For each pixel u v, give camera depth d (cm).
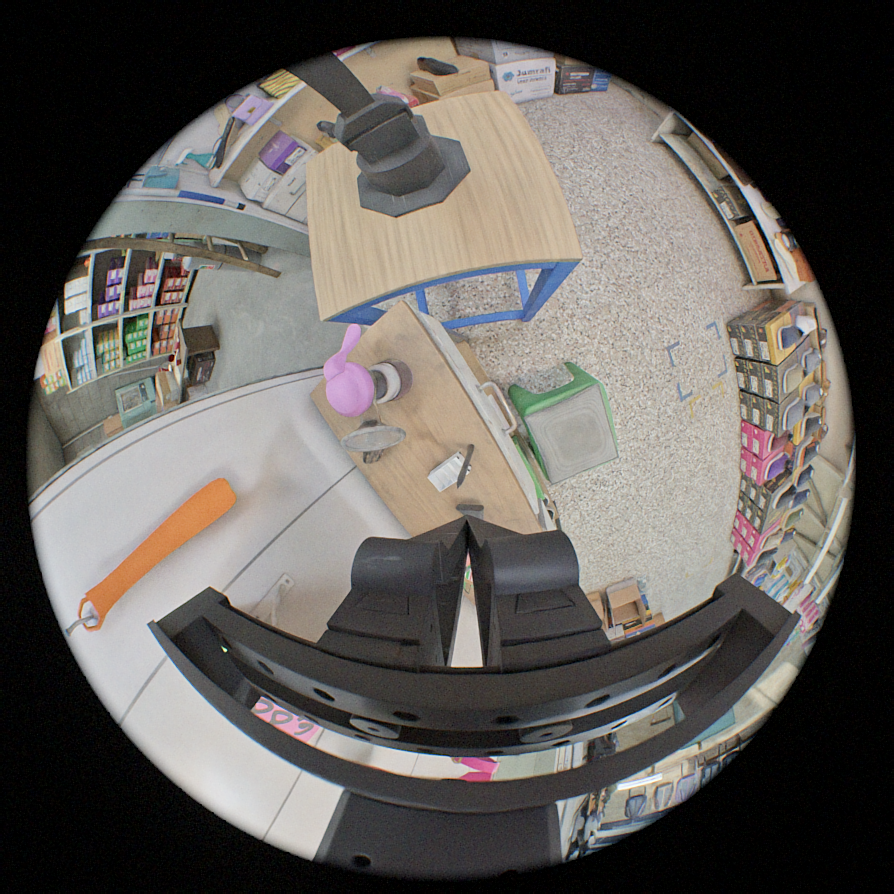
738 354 46.1
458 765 24.3
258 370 140.0
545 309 84.1
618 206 45.0
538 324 88.2
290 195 47.5
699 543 101.7
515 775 62.4
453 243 25.7
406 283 30.3
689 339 62.6
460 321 85.2
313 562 33.0
